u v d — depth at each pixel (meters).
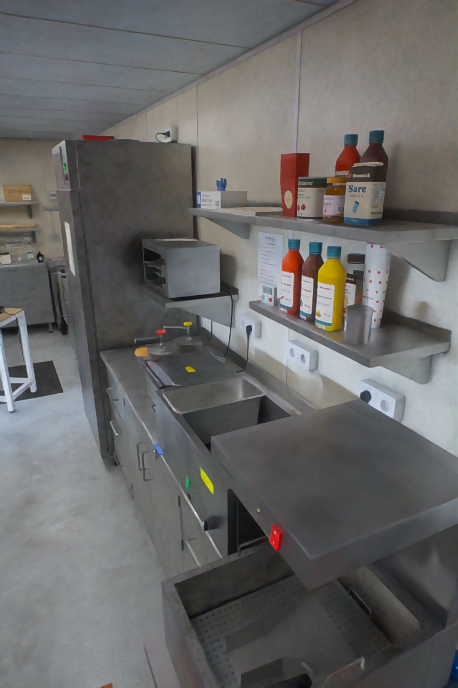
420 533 0.686
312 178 1.229
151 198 2.504
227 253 2.361
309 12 1.450
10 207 5.389
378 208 1.083
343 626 0.951
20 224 5.486
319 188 1.235
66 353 4.982
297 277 1.398
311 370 1.764
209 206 1.877
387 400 1.383
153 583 2.098
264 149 1.880
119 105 3.119
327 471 0.765
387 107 1.264
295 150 1.680
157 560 2.227
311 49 1.517
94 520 2.494
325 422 0.923
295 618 0.968
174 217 2.595
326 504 0.686
